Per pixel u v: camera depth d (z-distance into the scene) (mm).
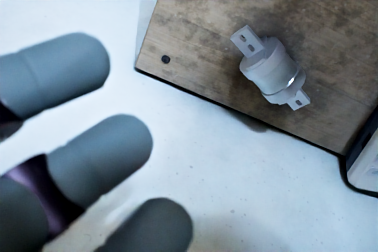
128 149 75
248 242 209
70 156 69
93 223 184
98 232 182
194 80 258
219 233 206
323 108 253
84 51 68
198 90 264
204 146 244
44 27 263
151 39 241
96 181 70
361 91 237
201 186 223
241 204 225
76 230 178
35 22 263
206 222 208
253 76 212
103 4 306
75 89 68
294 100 232
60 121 216
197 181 224
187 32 232
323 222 238
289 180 252
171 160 227
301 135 275
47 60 64
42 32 259
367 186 256
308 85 242
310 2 202
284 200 239
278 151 267
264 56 205
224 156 245
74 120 220
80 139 73
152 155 225
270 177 248
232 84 254
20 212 56
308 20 210
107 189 73
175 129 245
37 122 210
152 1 336
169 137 239
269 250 210
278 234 220
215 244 201
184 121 253
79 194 68
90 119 225
